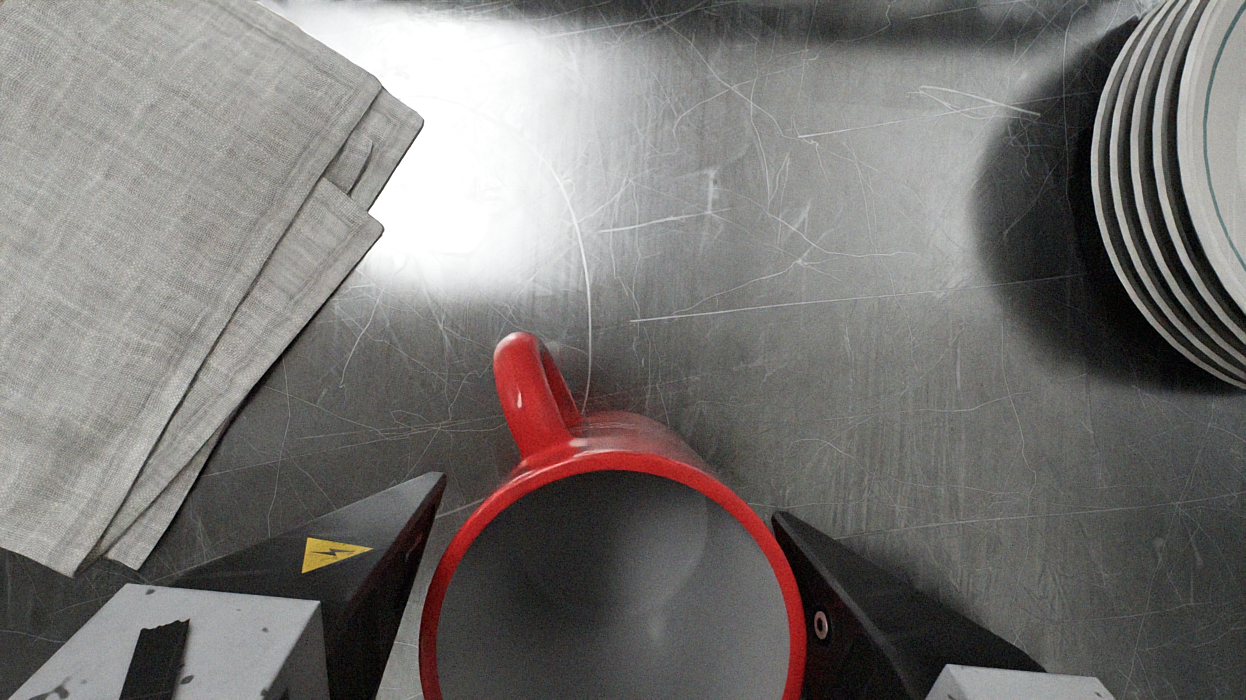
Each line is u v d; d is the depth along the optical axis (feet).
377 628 0.299
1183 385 0.688
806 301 0.677
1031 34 0.691
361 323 0.661
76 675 0.177
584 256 0.670
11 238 0.597
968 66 0.688
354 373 0.660
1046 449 0.681
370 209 0.664
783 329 0.675
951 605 0.674
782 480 0.672
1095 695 0.237
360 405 0.659
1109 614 0.680
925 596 0.341
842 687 0.320
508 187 0.669
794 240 0.678
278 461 0.656
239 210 0.623
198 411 0.638
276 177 0.630
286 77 0.636
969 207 0.684
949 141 0.685
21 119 0.595
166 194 0.607
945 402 0.679
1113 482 0.683
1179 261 0.589
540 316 0.667
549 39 0.674
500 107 0.671
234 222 0.623
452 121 0.669
